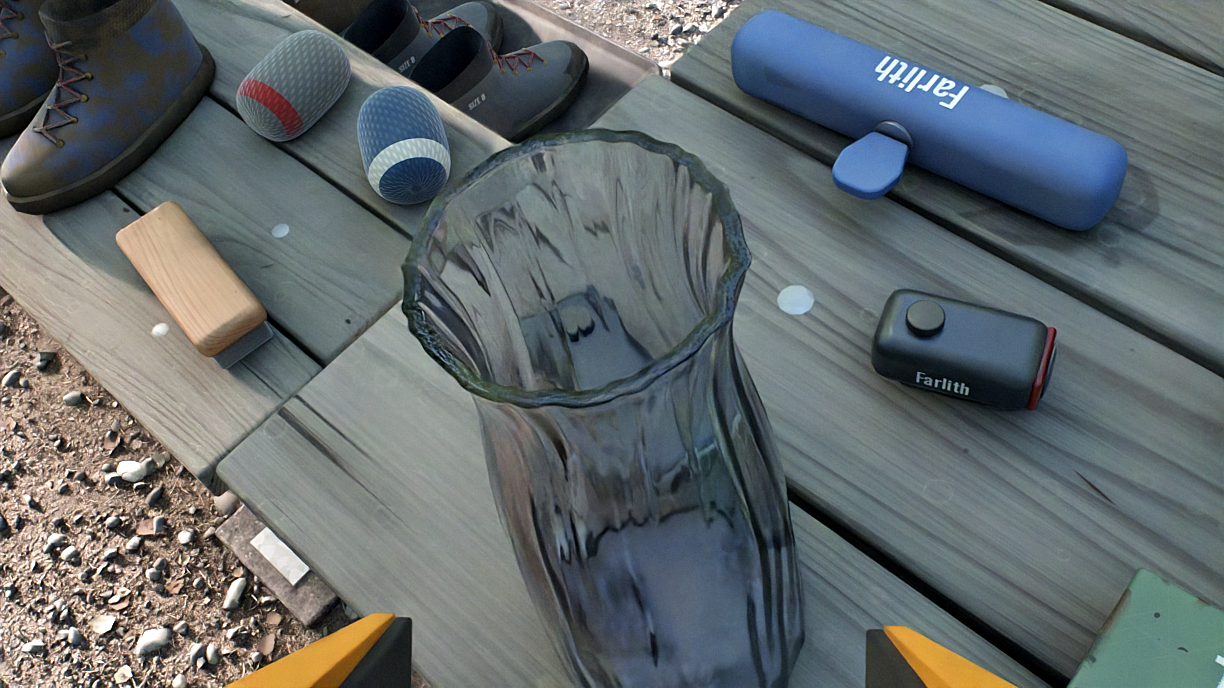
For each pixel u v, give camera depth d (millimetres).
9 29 1049
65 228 1009
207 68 1072
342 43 1089
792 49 492
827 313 460
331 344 900
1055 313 445
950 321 414
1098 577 388
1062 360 434
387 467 450
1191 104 490
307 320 916
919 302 415
